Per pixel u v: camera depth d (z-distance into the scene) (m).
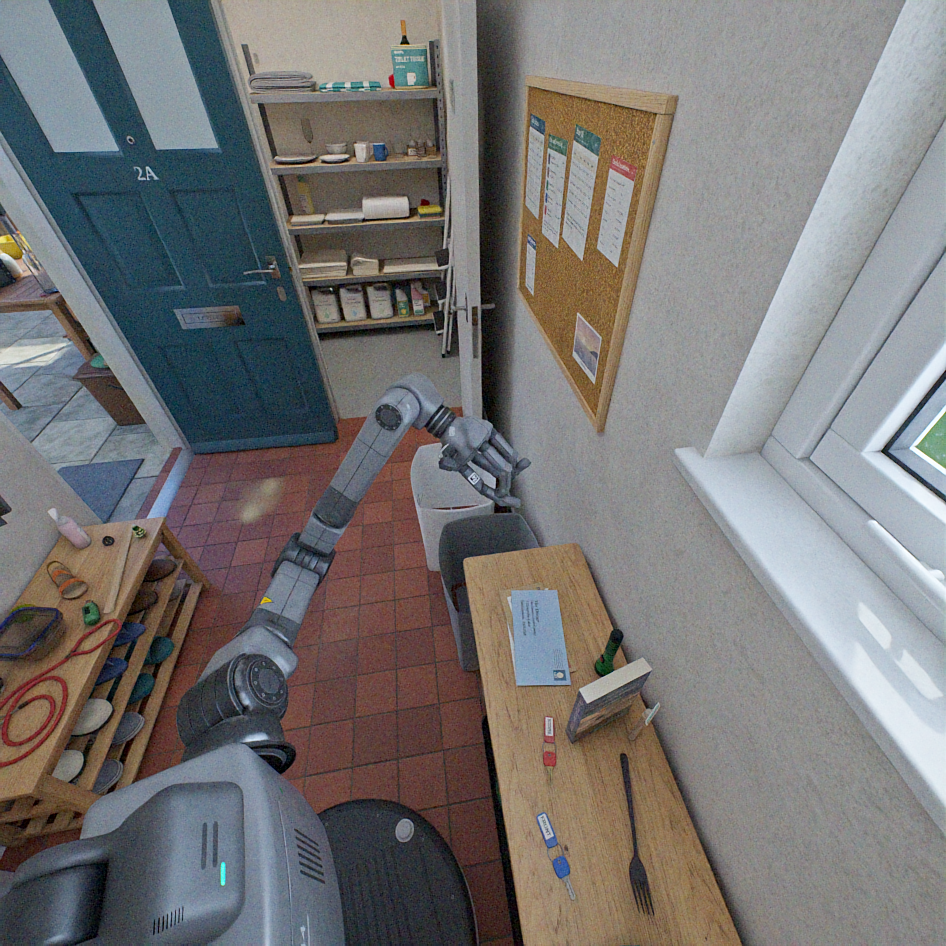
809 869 0.531
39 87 1.623
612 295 0.829
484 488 0.856
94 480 2.557
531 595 1.063
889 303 0.446
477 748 1.543
